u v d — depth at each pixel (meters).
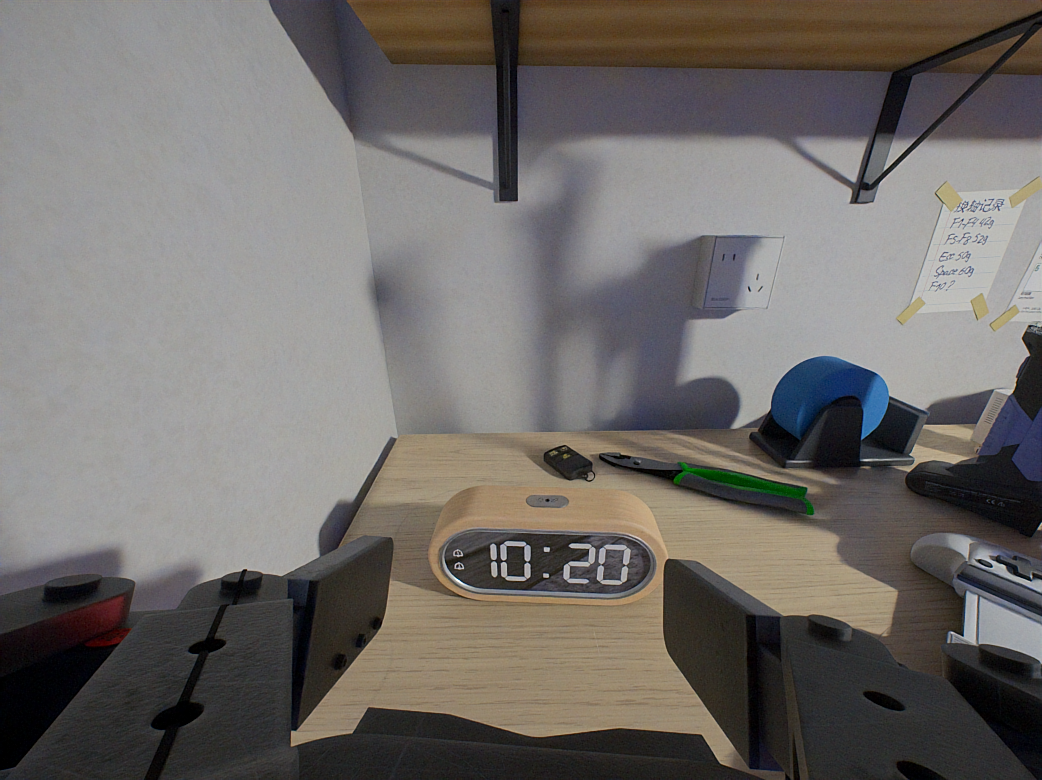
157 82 0.183
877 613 0.273
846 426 0.420
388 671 0.238
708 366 0.532
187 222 0.200
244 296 0.242
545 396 0.541
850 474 0.430
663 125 0.420
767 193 0.450
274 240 0.273
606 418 0.558
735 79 0.406
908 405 0.449
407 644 0.253
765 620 0.061
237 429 0.234
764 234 0.467
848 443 0.429
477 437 0.509
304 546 0.307
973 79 0.412
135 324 0.171
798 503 0.362
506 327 0.501
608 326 0.505
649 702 0.222
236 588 0.053
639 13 0.298
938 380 0.553
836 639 0.052
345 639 0.074
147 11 0.178
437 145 0.420
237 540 0.232
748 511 0.374
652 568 0.260
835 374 0.408
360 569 0.079
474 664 0.242
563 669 0.239
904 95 0.412
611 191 0.443
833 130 0.427
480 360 0.517
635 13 0.298
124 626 0.051
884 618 0.269
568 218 0.453
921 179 0.449
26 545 0.131
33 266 0.134
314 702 0.063
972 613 0.253
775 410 0.464
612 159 0.431
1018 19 0.303
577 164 0.431
